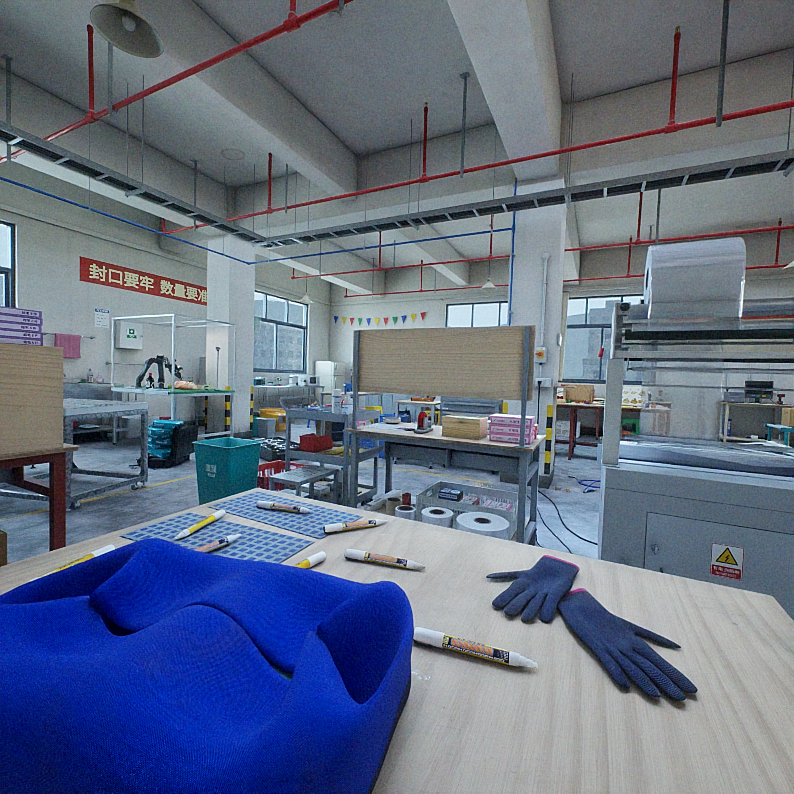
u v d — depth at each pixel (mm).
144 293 6685
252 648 374
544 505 3536
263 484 3080
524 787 349
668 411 5095
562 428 8102
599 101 3829
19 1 3043
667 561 1606
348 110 4169
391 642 388
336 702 277
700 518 1554
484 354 2238
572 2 2901
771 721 427
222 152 5053
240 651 365
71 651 386
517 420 2242
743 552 1497
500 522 2034
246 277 6301
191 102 4127
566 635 560
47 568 696
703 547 1552
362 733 275
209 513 990
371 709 285
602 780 357
